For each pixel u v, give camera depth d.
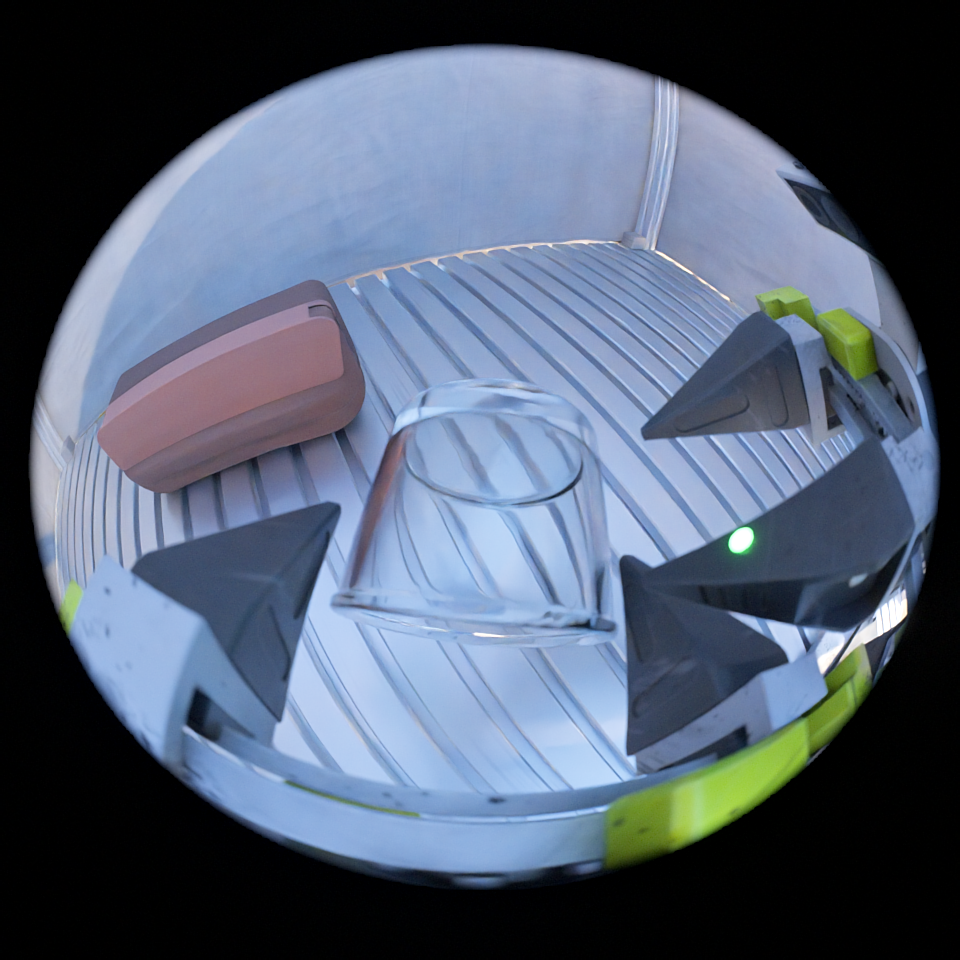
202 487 0.227
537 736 0.156
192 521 0.211
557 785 0.142
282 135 0.159
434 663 0.180
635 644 0.078
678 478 0.253
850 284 0.198
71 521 0.176
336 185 0.270
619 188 0.413
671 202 0.421
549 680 0.186
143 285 0.207
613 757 0.152
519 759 0.147
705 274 0.463
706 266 0.451
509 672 0.179
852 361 0.053
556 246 0.470
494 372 0.300
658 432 0.108
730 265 0.407
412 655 0.181
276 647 0.055
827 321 0.061
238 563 0.053
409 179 0.305
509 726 0.169
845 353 0.055
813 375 0.076
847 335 0.051
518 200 0.392
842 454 0.287
